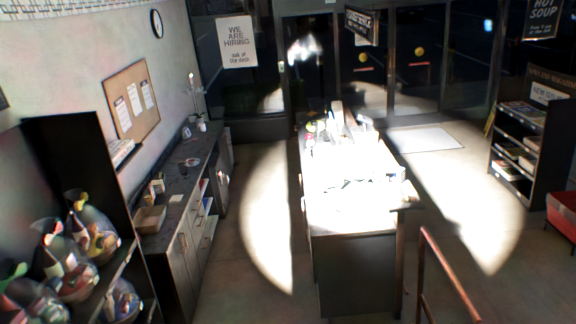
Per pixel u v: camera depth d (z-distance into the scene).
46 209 2.195
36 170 2.144
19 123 2.131
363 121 4.032
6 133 1.959
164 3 4.960
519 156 4.485
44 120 2.160
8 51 2.123
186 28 5.950
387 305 3.111
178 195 3.527
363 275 2.967
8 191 1.933
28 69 2.250
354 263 2.914
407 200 2.760
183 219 3.247
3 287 1.601
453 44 8.983
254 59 6.505
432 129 6.891
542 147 4.049
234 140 7.003
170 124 4.713
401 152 6.116
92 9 3.039
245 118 6.880
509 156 4.720
